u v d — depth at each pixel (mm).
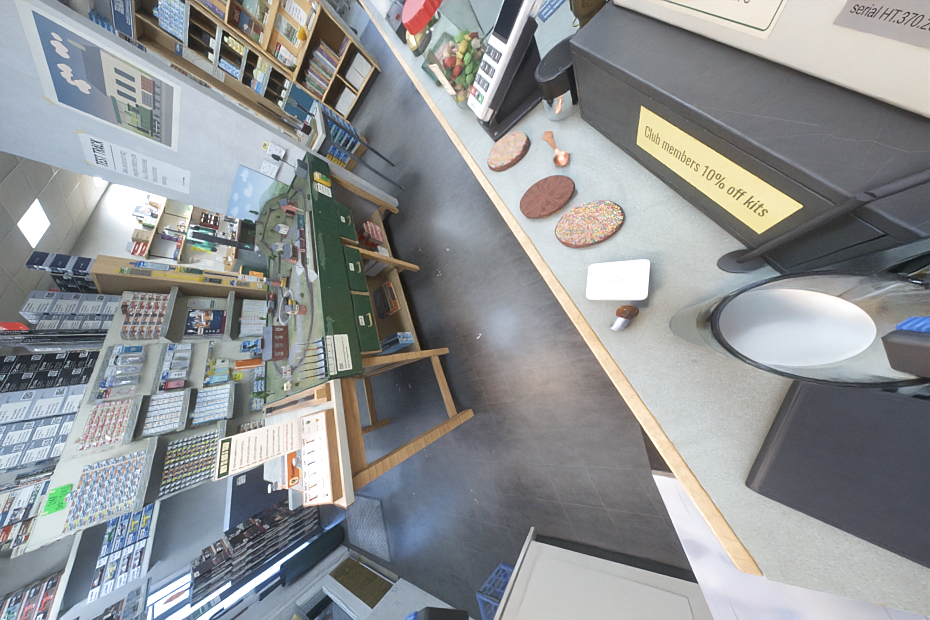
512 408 1265
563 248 303
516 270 1363
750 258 184
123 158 1395
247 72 2841
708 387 204
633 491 901
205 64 2815
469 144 446
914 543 135
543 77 280
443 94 525
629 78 190
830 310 110
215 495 2904
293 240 1562
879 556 147
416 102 2373
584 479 1009
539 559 935
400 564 1652
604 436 983
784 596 263
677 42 169
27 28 916
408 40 592
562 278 298
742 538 182
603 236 265
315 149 1704
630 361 242
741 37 141
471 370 1477
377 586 1652
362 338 1087
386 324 1831
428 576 1479
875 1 96
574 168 308
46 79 1045
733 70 148
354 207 2217
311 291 1168
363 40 3718
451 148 1907
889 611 225
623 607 705
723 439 195
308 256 1240
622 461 934
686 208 229
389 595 1519
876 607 230
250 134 1442
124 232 3641
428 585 1470
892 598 143
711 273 212
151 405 1777
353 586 1707
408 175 2284
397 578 1648
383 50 3124
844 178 117
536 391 1194
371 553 1873
